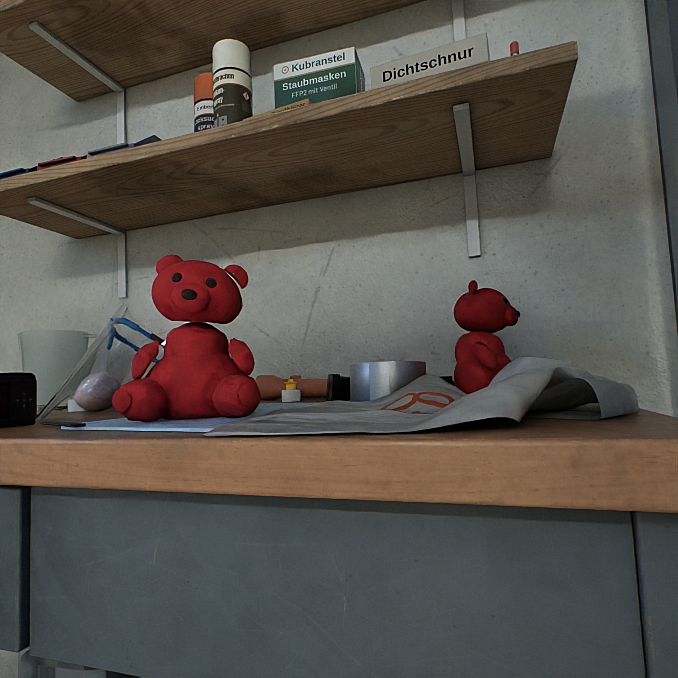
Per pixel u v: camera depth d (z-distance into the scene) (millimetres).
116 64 978
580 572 248
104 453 321
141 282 1015
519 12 796
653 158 719
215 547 318
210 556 319
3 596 367
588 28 760
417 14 853
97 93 1071
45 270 1106
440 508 273
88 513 354
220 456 293
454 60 622
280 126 636
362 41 885
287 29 901
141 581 335
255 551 308
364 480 263
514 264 774
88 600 349
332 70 751
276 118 637
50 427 441
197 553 322
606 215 735
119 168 736
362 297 854
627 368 713
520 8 796
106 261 1049
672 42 687
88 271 1064
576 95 760
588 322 734
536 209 768
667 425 264
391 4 851
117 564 343
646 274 713
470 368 607
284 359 896
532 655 253
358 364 609
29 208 881
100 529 349
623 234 726
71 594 354
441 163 767
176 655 322
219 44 768
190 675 318
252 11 854
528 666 253
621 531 243
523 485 236
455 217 809
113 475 318
